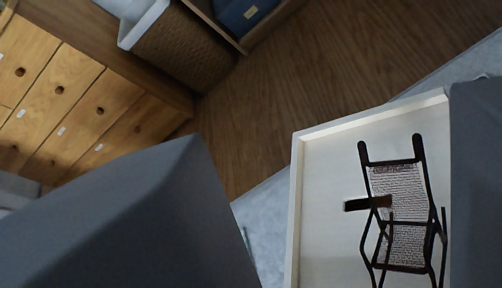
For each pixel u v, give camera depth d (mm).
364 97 1163
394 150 316
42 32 1352
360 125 351
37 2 1398
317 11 1510
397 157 311
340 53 1318
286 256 336
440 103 303
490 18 970
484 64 370
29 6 1351
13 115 1635
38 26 1334
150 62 1689
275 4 1594
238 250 59
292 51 1520
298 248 342
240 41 1699
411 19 1154
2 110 1602
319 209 345
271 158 1350
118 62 1610
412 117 316
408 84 1069
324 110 1261
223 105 1727
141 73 1707
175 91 1863
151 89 1700
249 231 508
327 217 336
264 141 1416
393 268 234
